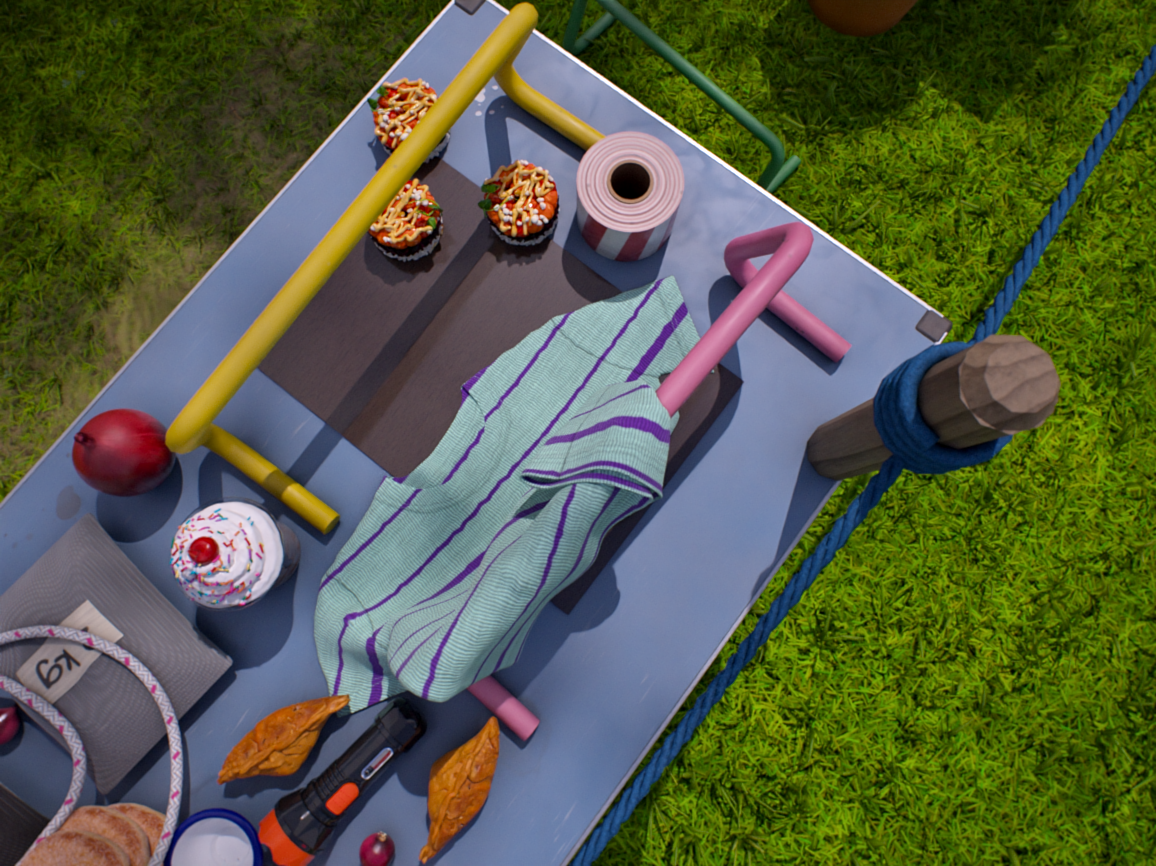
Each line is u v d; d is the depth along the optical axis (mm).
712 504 742
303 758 673
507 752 703
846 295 778
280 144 1477
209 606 641
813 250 786
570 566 584
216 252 1440
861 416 604
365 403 757
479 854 688
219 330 772
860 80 1499
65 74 1503
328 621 707
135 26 1521
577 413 650
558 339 765
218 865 681
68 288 1428
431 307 774
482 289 777
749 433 754
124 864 620
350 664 707
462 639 551
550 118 791
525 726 686
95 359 1404
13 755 703
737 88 1496
